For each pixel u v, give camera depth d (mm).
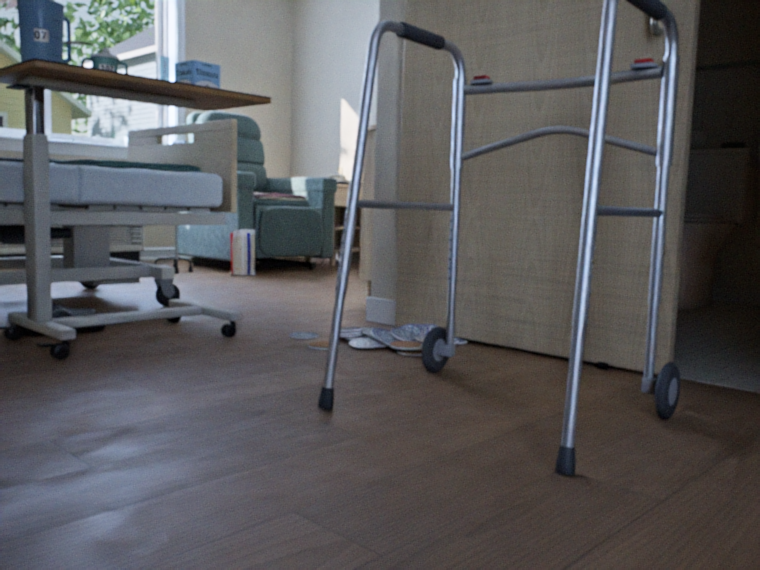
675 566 909
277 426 1430
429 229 2475
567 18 2070
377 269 2743
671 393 1541
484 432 1432
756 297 3662
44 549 903
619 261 2004
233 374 1851
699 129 3809
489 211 2298
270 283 3983
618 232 2001
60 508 1023
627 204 1978
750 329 2844
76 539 932
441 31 2389
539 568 893
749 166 3494
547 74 2125
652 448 1366
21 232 2724
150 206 2873
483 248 2323
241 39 5712
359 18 5513
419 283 2522
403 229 2559
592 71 2026
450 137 2389
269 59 5928
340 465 1226
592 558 923
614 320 2024
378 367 1983
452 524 1010
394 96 2631
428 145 2457
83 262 3041
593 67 2024
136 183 2768
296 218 4650
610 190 2010
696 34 1848
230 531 968
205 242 4646
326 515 1027
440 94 2408
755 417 1600
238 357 2056
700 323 2963
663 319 1927
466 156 1832
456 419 1515
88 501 1050
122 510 1023
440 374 1922
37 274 2032
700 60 3792
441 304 2458
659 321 1935
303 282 4086
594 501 1106
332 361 1556
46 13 2028
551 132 1710
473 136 2324
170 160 3390
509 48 2211
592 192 1216
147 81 2058
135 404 1553
